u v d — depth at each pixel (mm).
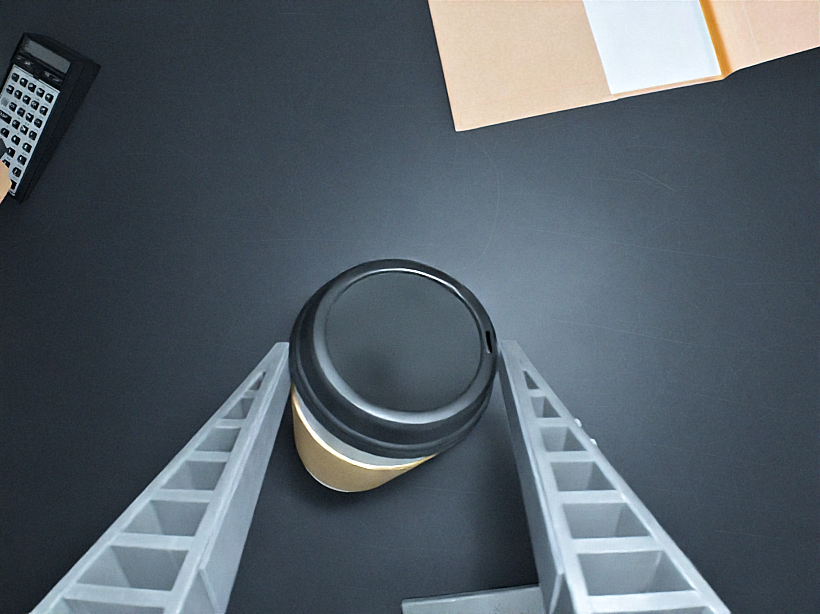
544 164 425
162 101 472
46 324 480
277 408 155
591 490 125
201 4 471
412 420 153
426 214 436
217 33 468
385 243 440
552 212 423
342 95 449
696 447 402
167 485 119
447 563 424
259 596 444
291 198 452
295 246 450
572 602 90
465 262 431
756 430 396
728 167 406
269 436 146
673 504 403
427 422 153
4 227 491
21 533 478
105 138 479
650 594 90
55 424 475
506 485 420
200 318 459
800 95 399
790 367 394
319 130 451
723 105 408
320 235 447
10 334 486
